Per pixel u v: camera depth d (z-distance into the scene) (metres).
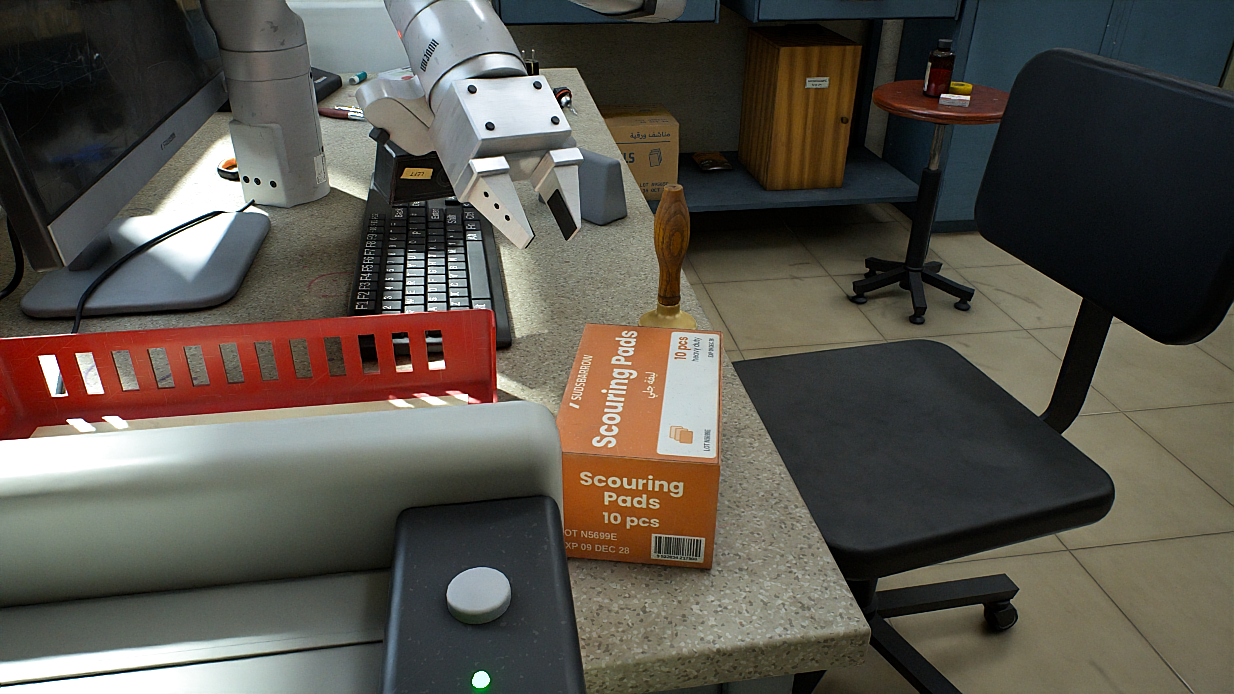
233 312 0.764
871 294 2.509
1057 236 1.094
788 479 0.567
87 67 0.659
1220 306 0.908
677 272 0.618
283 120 0.950
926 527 0.957
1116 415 1.974
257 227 0.903
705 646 0.446
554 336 0.732
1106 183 1.024
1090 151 1.045
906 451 1.079
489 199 0.562
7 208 0.561
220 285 0.782
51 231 0.574
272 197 0.986
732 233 2.904
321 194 1.016
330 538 0.252
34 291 0.767
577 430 0.483
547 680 0.197
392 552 0.239
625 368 0.542
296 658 0.229
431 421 0.256
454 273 0.798
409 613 0.214
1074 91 1.068
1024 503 0.994
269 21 0.897
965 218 2.880
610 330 0.585
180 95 0.843
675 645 0.447
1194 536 1.622
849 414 1.149
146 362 0.610
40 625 0.238
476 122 0.554
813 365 1.259
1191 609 1.464
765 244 2.825
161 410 0.622
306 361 0.692
